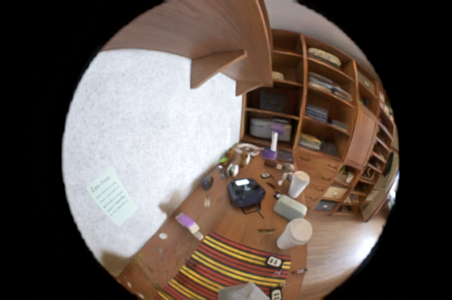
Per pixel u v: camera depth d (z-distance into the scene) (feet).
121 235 0.398
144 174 0.756
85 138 0.167
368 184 1.907
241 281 0.490
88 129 0.181
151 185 0.846
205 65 0.827
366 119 1.159
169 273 0.448
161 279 0.338
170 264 0.554
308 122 3.356
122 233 0.419
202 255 0.743
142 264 0.394
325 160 2.584
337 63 1.034
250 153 2.875
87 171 0.199
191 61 0.846
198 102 1.261
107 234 0.241
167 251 0.685
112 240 0.265
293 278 0.401
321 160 2.675
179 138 1.131
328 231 2.595
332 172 2.588
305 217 1.121
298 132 2.667
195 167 1.571
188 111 1.145
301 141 2.884
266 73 1.292
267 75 1.388
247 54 0.735
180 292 0.270
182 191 1.357
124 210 0.512
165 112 0.843
